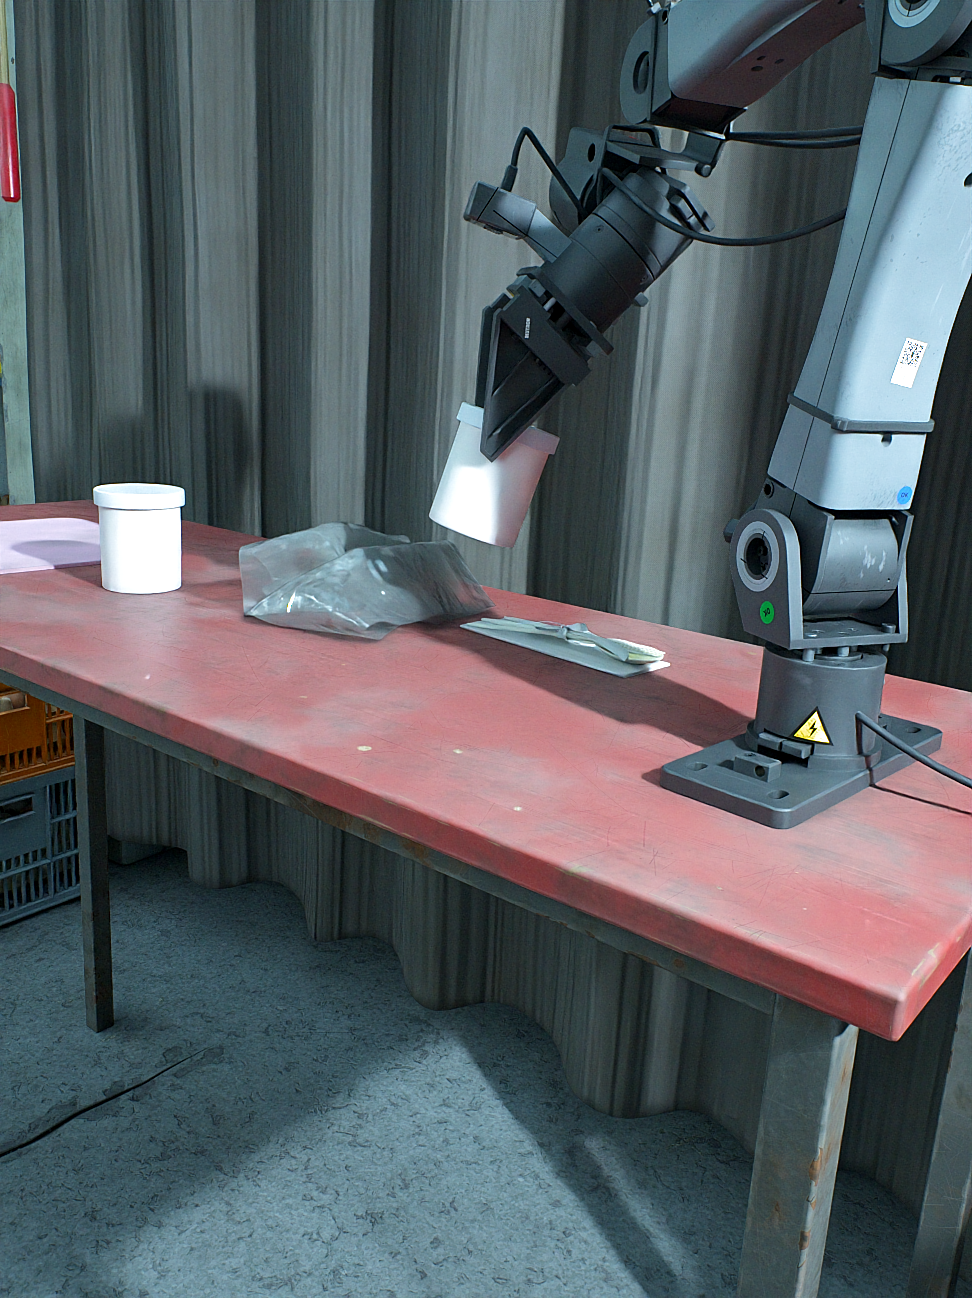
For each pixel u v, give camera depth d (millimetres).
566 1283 1170
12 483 2029
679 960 486
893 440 548
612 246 714
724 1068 1216
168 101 1421
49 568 998
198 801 1654
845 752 576
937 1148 785
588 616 933
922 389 545
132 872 2006
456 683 724
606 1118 1426
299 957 1759
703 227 723
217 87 1386
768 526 570
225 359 1479
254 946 1783
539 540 1264
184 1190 1268
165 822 1812
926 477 958
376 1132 1378
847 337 526
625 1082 1218
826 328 539
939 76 473
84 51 1520
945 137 473
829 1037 442
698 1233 1247
